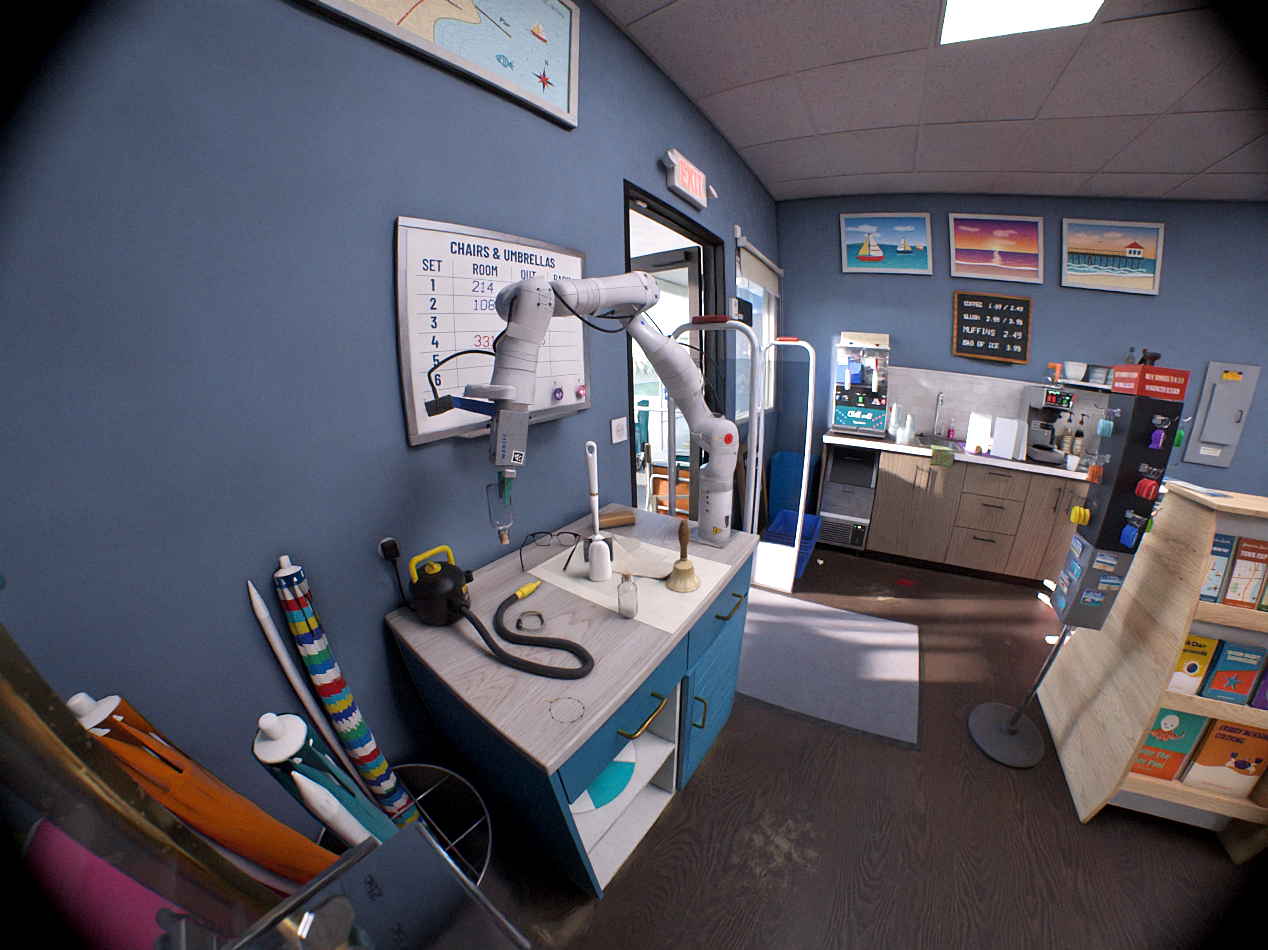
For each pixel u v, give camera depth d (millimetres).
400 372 696
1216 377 1148
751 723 1358
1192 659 511
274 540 511
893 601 2043
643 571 913
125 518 299
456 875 103
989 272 1947
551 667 586
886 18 751
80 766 55
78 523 247
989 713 1096
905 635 1724
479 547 940
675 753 923
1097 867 484
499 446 563
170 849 73
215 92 270
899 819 834
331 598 613
